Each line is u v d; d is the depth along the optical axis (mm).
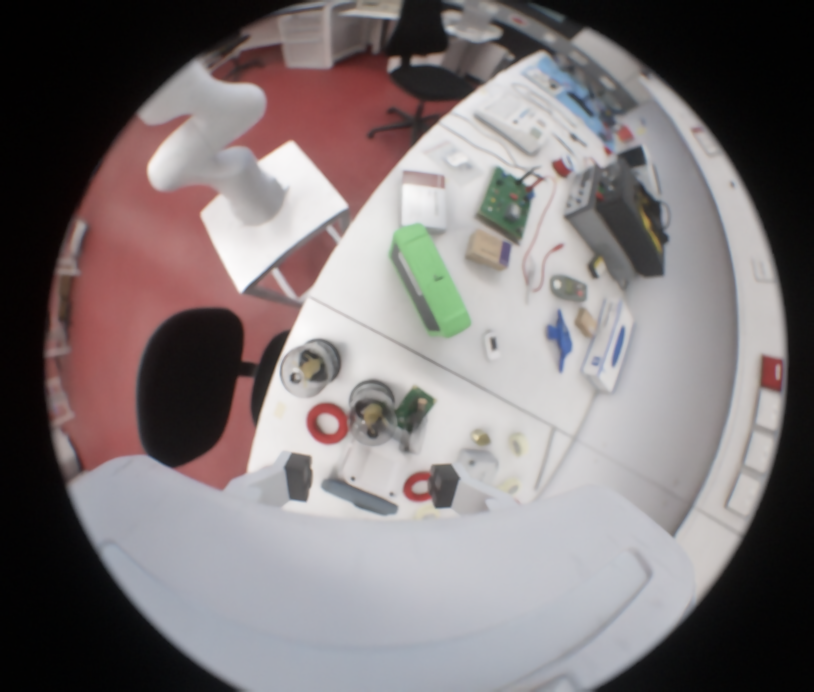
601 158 462
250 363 708
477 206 396
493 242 381
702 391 212
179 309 971
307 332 379
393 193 370
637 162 314
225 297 1059
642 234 296
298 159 445
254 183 318
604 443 446
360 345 401
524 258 438
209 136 125
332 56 641
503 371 464
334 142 1028
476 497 83
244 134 819
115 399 792
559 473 537
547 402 504
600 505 54
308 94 848
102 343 671
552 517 53
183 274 941
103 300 613
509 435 492
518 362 469
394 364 418
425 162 370
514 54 521
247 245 463
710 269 197
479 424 470
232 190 285
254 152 898
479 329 441
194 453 379
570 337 460
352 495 315
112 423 772
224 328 421
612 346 454
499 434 486
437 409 446
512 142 394
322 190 483
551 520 52
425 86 575
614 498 56
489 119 347
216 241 433
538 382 489
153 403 226
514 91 360
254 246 468
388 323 406
